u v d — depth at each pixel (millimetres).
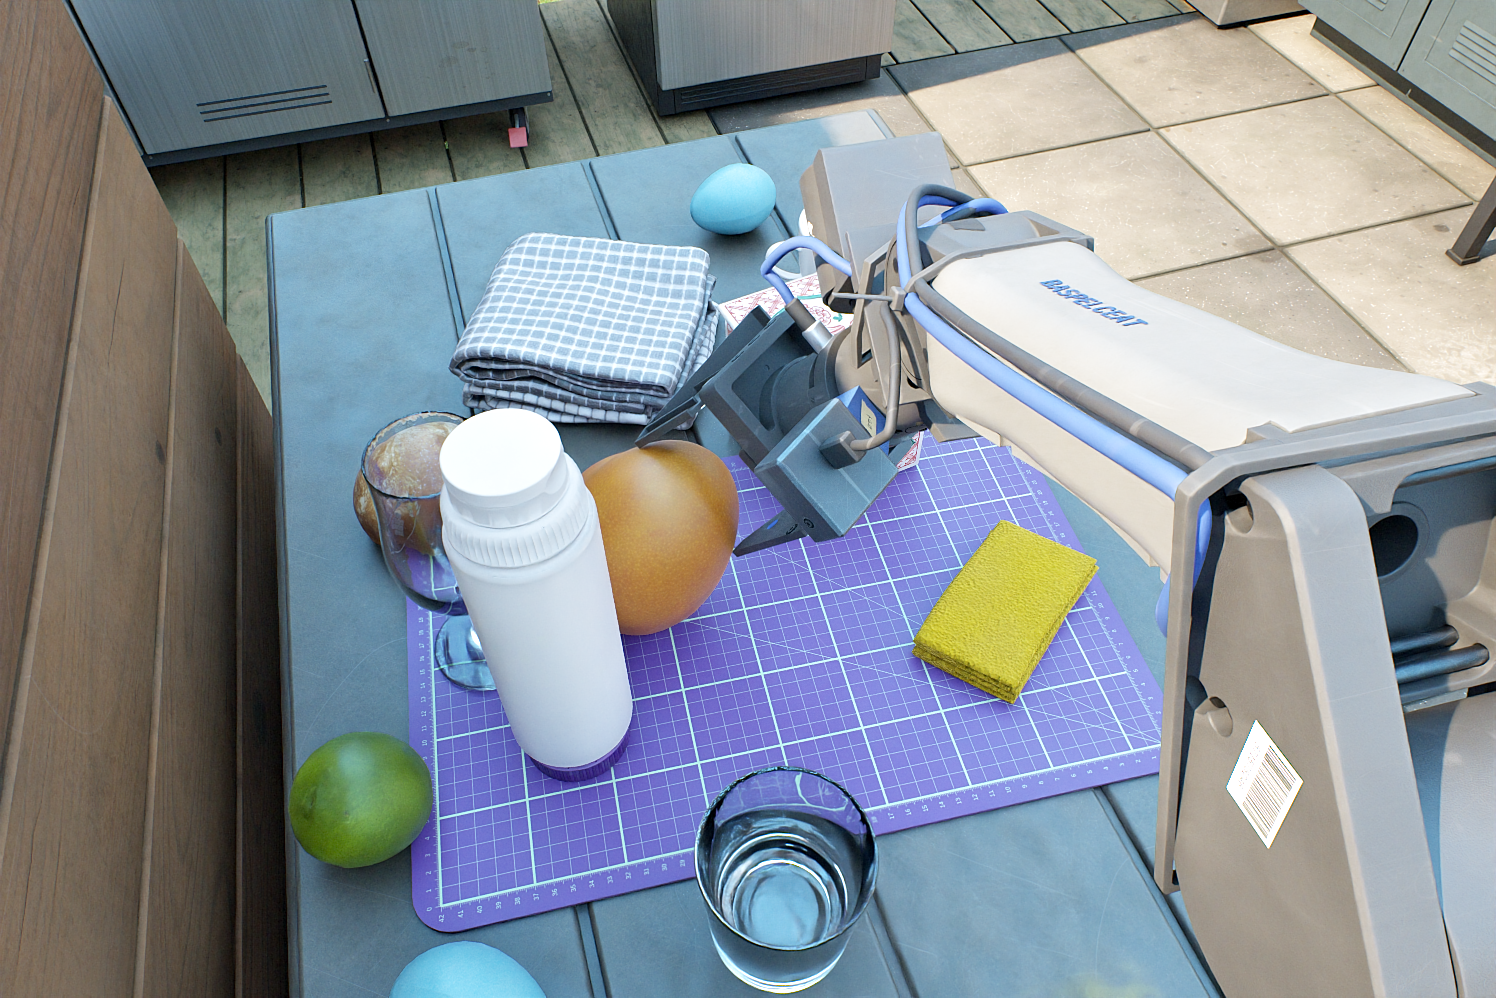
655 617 618
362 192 2118
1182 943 566
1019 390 242
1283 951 205
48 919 508
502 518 443
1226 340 267
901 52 2461
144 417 799
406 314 898
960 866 588
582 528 472
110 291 794
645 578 596
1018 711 645
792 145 1060
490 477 439
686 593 610
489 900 575
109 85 1828
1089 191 2095
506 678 531
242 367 1129
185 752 720
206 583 845
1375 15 2222
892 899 576
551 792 614
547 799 612
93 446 693
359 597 709
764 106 2317
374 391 837
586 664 528
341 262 944
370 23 1873
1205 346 265
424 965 505
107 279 794
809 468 424
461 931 566
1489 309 1850
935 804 607
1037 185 2111
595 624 515
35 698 544
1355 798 179
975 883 582
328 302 909
